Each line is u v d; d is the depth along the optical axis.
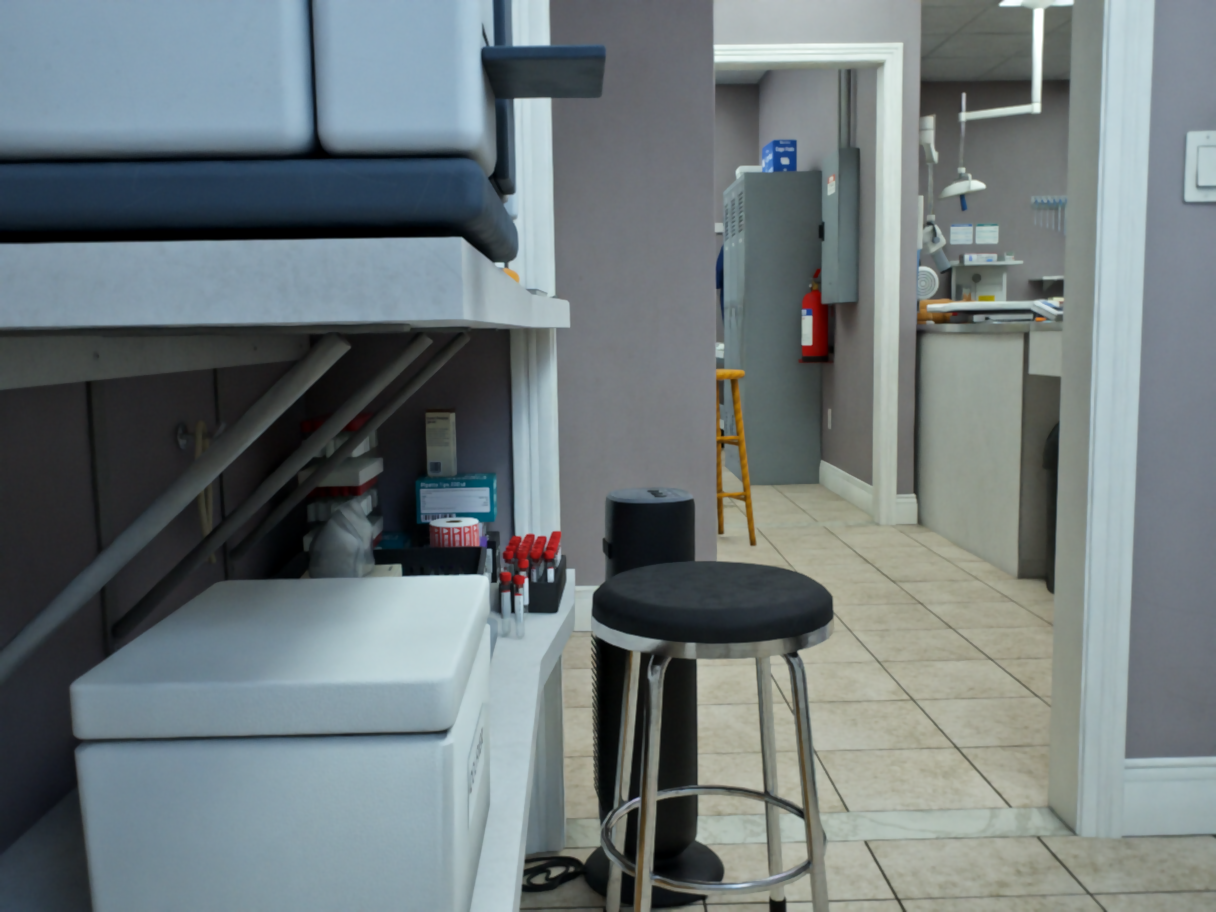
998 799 2.112
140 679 0.655
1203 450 1.884
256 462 1.561
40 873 0.831
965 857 1.884
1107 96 1.806
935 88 8.362
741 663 2.998
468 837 0.745
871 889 1.782
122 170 0.516
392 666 0.672
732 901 1.752
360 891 0.665
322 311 0.514
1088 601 1.905
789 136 7.190
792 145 6.303
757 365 6.333
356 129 0.515
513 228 0.764
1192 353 1.865
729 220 6.840
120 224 0.522
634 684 1.597
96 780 0.651
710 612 1.353
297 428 1.791
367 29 0.510
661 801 1.759
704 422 3.288
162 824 0.656
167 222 0.521
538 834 1.925
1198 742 1.944
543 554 1.574
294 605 0.829
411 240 0.511
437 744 0.654
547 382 1.839
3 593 0.873
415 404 1.847
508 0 0.653
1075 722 1.954
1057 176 8.457
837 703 2.667
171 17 0.507
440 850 0.663
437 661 0.681
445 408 1.785
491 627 1.168
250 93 0.512
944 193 6.574
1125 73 1.799
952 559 4.286
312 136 0.525
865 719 2.554
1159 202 1.835
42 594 0.936
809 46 4.792
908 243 4.915
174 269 0.510
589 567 3.331
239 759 0.652
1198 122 1.821
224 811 0.656
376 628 0.760
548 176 1.808
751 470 6.402
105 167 0.516
